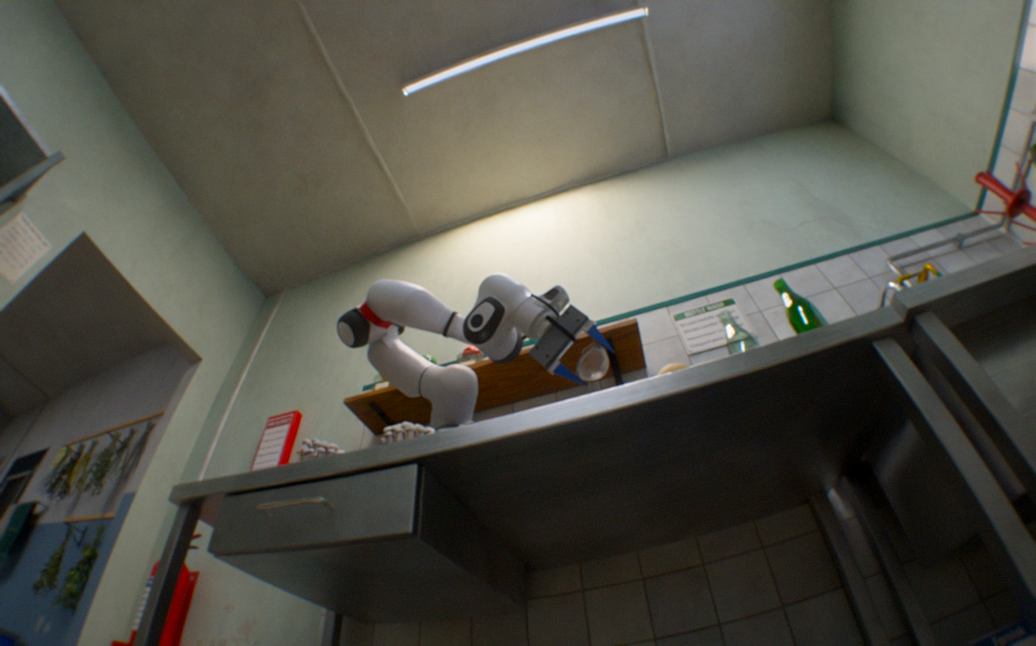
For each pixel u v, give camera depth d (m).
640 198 2.172
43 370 3.179
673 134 2.275
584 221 2.179
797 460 0.786
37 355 3.042
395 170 2.337
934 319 0.539
